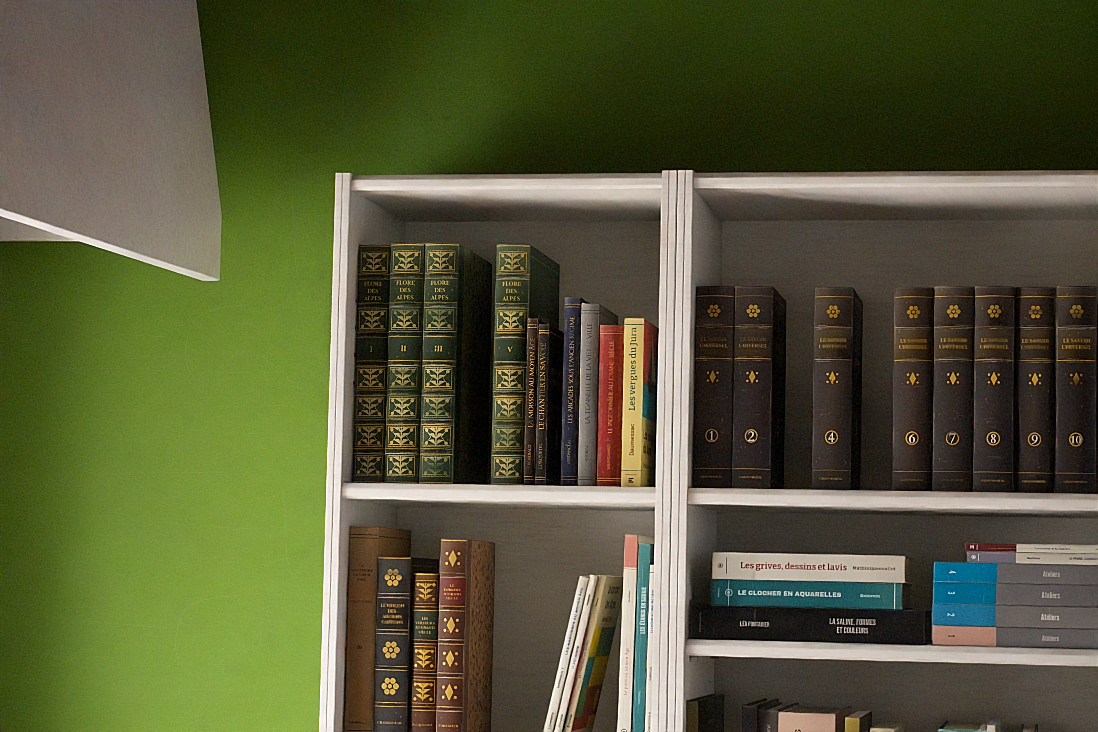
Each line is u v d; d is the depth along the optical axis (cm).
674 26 332.4
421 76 337.8
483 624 315.4
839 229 325.4
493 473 307.3
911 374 298.6
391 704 305.9
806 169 327.8
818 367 300.8
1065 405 294.4
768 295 301.9
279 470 336.8
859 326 310.9
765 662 322.6
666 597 298.3
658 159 331.3
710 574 319.5
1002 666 317.5
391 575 307.3
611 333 305.2
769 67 329.7
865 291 324.2
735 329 302.5
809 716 295.9
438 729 304.9
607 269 330.3
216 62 342.9
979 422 296.1
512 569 329.3
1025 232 321.3
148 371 341.1
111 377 341.9
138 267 342.5
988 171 296.6
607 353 305.1
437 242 334.5
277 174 340.2
